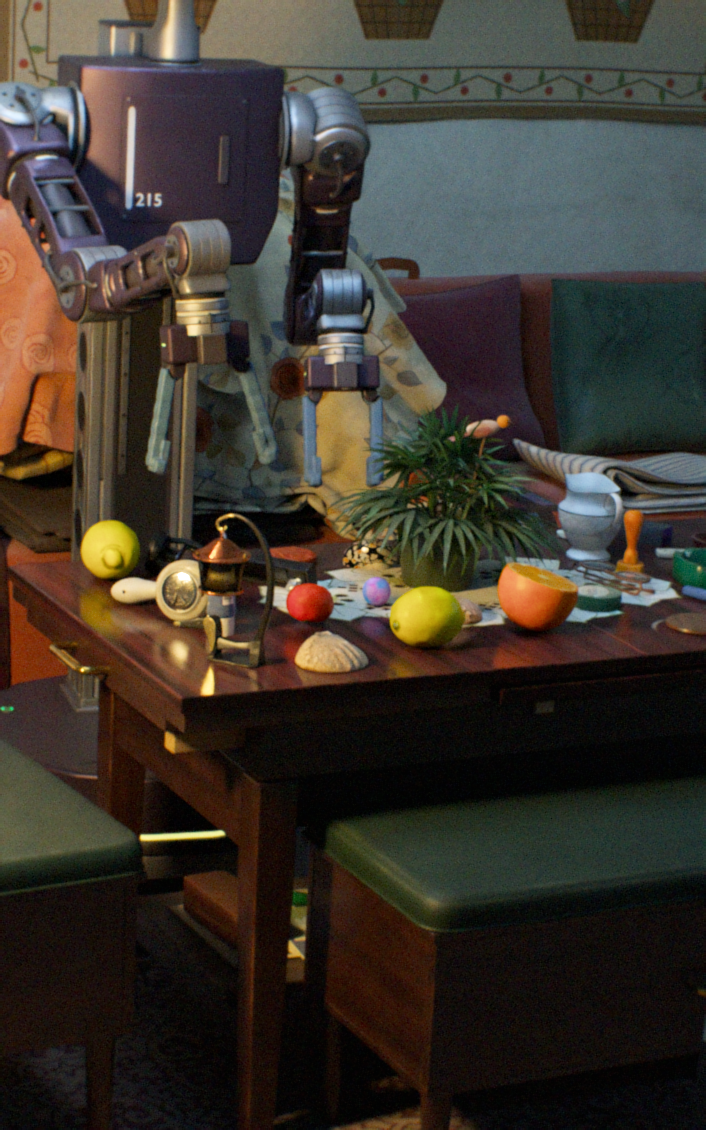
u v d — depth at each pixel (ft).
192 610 11.300
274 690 10.522
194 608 11.296
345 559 12.316
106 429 13.442
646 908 10.581
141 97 12.438
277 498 14.771
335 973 11.040
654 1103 11.735
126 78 12.416
